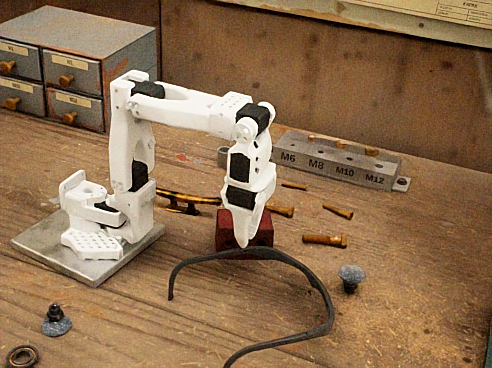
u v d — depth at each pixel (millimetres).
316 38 1217
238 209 767
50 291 857
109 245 893
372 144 1274
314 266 927
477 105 1161
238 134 710
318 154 1126
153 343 789
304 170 1141
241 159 723
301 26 1219
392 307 864
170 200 1015
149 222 894
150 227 900
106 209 888
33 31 1229
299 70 1262
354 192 1094
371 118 1250
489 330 829
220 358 775
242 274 904
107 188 1068
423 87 1183
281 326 824
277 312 845
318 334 755
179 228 986
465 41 1096
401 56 1172
